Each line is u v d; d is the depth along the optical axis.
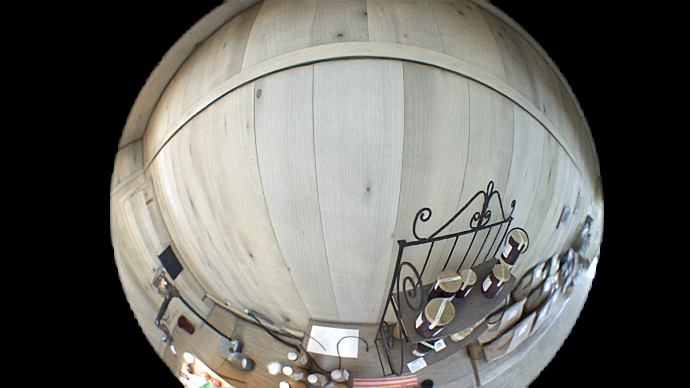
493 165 0.421
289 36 0.250
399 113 0.389
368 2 0.160
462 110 0.354
